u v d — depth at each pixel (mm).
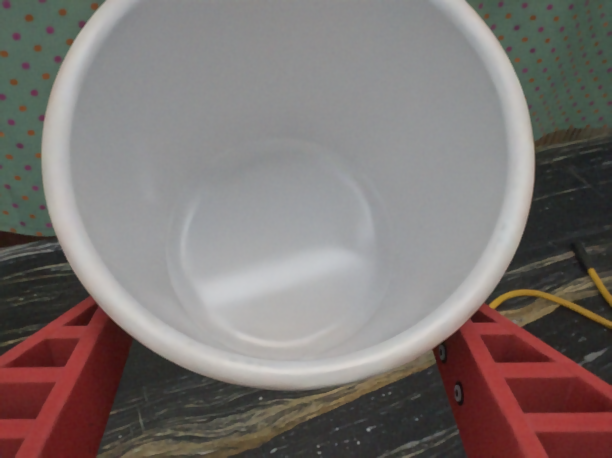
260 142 185
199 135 159
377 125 150
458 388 98
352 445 416
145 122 126
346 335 172
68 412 82
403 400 445
